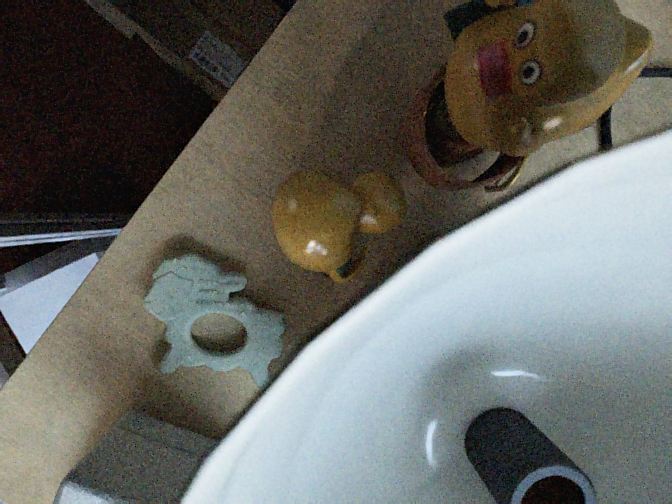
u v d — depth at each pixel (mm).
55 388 299
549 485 206
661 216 133
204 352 293
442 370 222
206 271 285
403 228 297
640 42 171
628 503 225
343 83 284
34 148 1132
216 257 294
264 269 296
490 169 275
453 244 68
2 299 929
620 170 71
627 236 149
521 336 217
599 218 133
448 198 296
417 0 280
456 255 124
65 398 301
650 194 119
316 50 281
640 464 223
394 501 223
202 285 286
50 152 1135
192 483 70
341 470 194
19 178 1140
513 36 156
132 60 1118
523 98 162
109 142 1139
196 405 306
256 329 292
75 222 779
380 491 218
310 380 131
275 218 228
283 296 299
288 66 281
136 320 296
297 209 215
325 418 172
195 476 71
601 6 138
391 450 222
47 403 300
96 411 303
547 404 236
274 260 296
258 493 140
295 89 283
